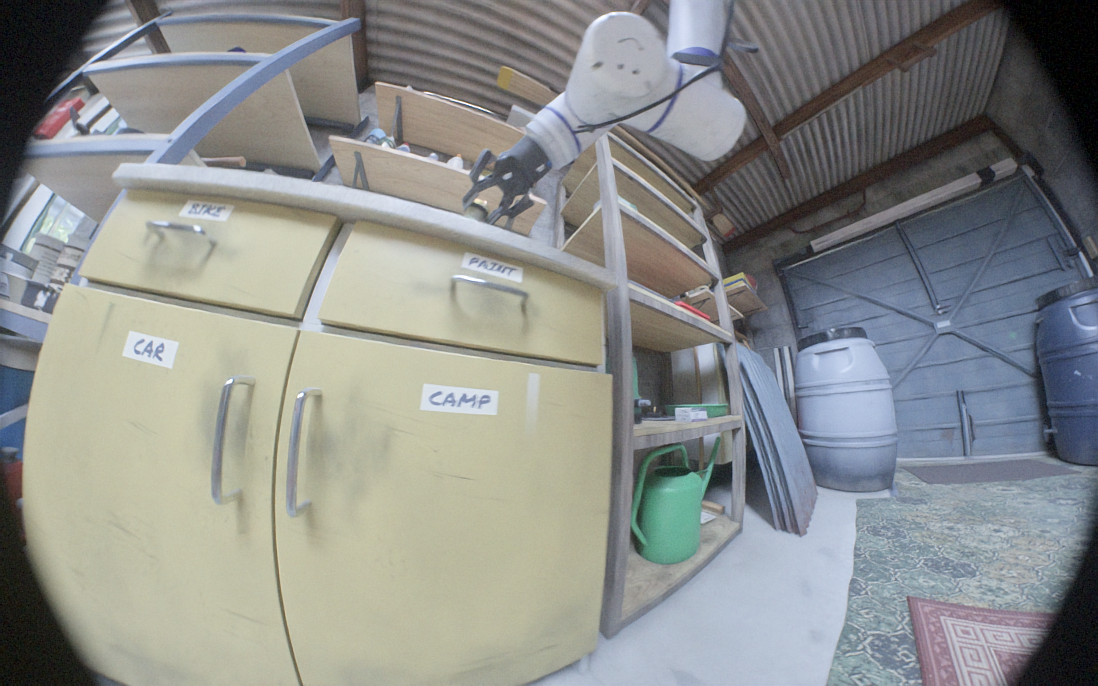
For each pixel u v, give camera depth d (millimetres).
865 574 227
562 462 289
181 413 87
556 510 268
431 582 177
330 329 203
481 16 515
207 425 102
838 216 1251
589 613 248
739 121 186
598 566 275
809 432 930
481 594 196
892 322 918
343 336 196
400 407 212
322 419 170
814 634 170
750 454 1374
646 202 849
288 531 124
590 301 378
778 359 1743
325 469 160
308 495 145
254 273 150
